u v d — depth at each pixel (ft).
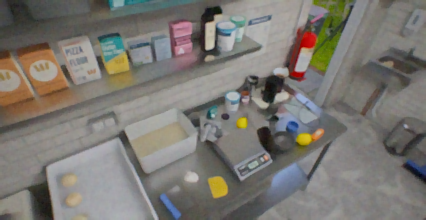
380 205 7.342
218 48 4.266
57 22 2.547
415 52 7.966
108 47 3.399
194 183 4.478
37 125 3.986
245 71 6.056
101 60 3.892
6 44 2.301
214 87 5.786
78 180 4.437
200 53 4.211
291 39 6.242
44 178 4.695
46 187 4.852
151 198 4.246
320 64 13.182
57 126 4.190
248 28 5.225
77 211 4.018
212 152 5.009
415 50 7.948
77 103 3.195
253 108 6.037
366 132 9.554
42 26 2.469
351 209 7.231
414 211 7.226
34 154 4.272
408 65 7.968
